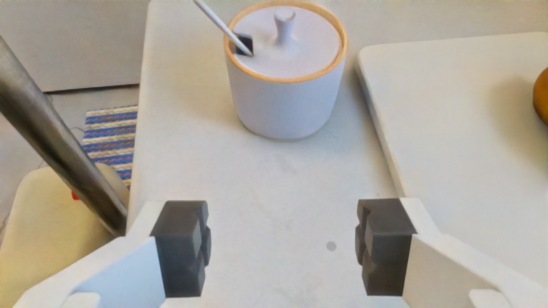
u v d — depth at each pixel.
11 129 1.388
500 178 0.281
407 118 0.312
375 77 0.338
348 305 0.246
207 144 0.315
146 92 0.348
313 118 0.297
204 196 0.289
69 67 1.370
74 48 1.308
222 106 0.338
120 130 1.382
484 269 0.071
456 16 0.412
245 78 0.266
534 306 0.062
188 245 0.084
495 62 0.350
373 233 0.083
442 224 0.261
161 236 0.083
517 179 0.281
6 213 1.204
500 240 0.255
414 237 0.081
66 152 0.355
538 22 0.408
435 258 0.077
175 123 0.327
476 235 0.256
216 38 0.389
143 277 0.082
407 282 0.087
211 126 0.326
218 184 0.295
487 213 0.265
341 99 0.344
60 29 1.242
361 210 0.095
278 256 0.264
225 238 0.270
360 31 0.397
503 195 0.273
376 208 0.091
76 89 1.499
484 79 0.338
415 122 0.310
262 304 0.246
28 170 1.292
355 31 0.397
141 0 1.196
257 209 0.283
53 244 0.464
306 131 0.309
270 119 0.291
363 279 0.093
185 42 0.385
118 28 1.267
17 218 0.487
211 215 0.280
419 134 0.303
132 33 1.289
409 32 0.397
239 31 0.290
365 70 0.342
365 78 0.339
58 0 1.162
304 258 0.263
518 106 0.320
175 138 0.318
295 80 0.256
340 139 0.320
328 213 0.282
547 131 0.306
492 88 0.332
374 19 0.408
